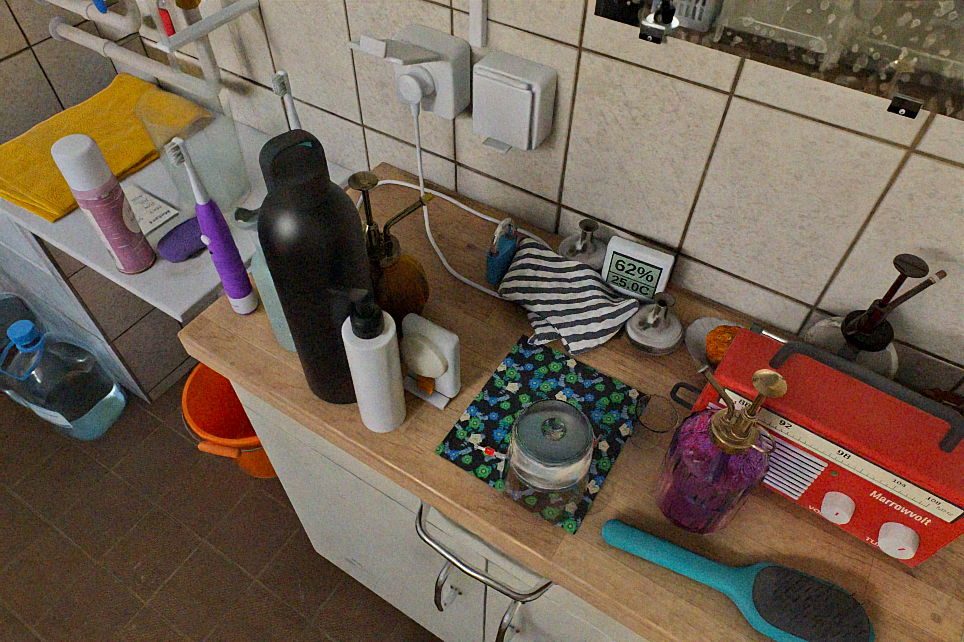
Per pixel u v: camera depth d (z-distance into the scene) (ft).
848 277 2.190
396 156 3.051
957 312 2.065
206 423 4.713
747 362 1.889
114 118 3.441
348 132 3.129
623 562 1.903
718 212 2.300
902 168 1.873
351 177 2.033
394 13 2.502
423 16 2.438
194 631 4.265
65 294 4.443
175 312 2.688
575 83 2.277
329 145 3.277
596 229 2.472
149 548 4.610
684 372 2.337
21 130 3.614
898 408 1.794
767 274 2.358
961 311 2.056
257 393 2.367
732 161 2.144
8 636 4.236
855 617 1.750
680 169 2.271
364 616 4.334
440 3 2.363
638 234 2.567
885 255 2.069
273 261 1.734
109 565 4.532
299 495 3.519
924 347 2.209
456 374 2.153
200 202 2.095
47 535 4.663
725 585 1.816
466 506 2.008
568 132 2.431
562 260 2.544
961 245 1.923
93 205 2.518
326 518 3.530
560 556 1.912
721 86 1.998
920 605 1.834
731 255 2.389
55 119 3.433
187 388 4.541
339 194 1.723
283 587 4.448
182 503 4.825
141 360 5.069
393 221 2.197
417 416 2.210
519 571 2.394
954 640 1.776
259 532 4.691
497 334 2.440
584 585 1.869
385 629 4.283
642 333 2.317
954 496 1.638
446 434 2.167
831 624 1.741
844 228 2.085
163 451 5.096
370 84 2.827
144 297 2.763
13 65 3.445
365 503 2.916
